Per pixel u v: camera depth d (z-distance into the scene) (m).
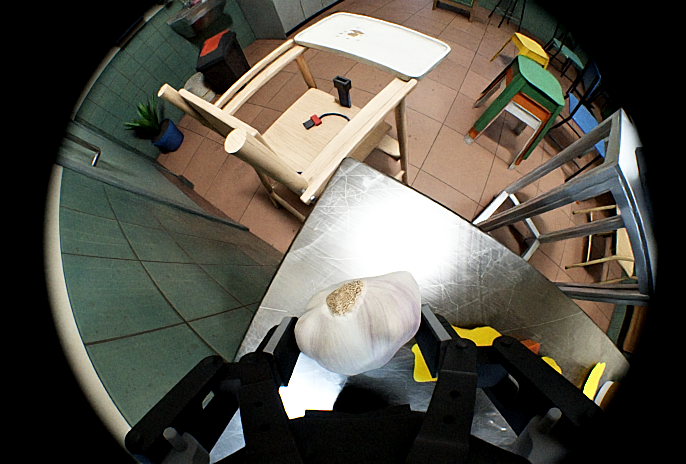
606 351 0.097
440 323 0.089
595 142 0.300
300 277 0.143
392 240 0.141
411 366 0.129
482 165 1.087
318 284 0.142
